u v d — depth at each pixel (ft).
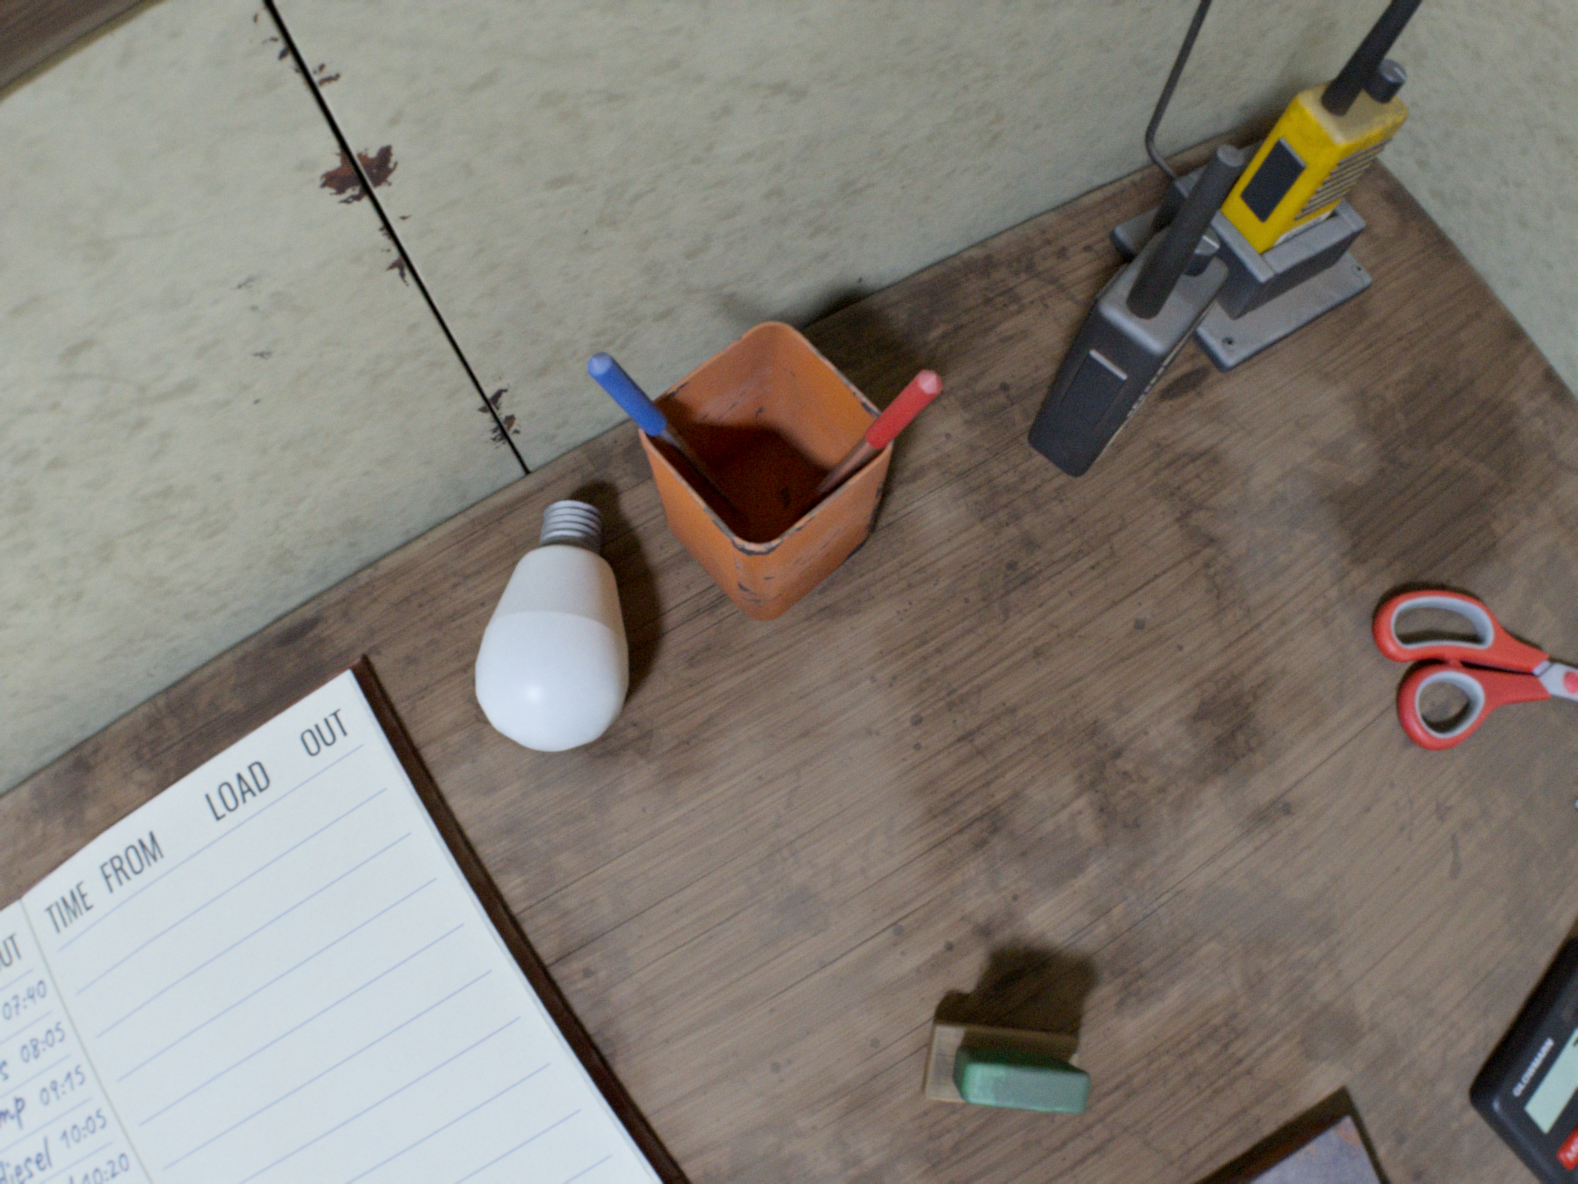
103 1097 1.111
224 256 0.835
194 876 1.199
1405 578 1.403
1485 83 1.622
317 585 1.458
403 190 0.904
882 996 1.225
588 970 1.229
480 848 1.273
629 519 1.412
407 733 1.316
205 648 1.409
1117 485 1.439
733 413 1.296
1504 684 1.317
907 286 1.535
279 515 1.246
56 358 0.798
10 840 1.249
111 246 0.740
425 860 1.226
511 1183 1.102
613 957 1.235
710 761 1.313
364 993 1.167
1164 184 1.614
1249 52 1.541
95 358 0.831
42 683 1.206
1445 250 1.599
